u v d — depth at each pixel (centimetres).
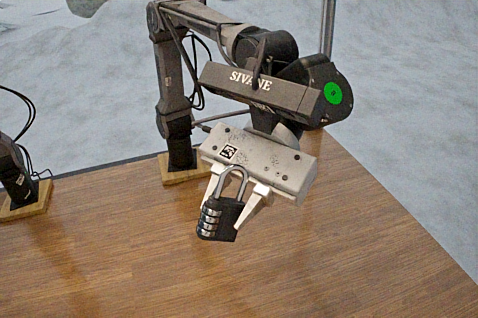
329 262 57.8
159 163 84.0
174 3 46.7
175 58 63.1
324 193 73.3
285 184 30.8
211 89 30.9
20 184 70.3
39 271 58.6
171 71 64.5
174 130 74.0
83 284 56.2
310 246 61.2
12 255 62.0
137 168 85.5
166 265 59.4
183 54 50.5
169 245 63.4
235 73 28.9
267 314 50.3
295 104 25.9
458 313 46.5
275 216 68.4
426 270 54.1
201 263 59.5
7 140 64.6
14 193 70.3
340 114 30.1
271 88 27.1
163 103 69.6
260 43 29.5
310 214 68.2
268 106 27.6
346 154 85.4
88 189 79.3
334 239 62.1
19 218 71.4
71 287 55.6
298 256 59.5
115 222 69.3
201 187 77.6
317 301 51.5
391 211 67.1
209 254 61.1
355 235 62.5
